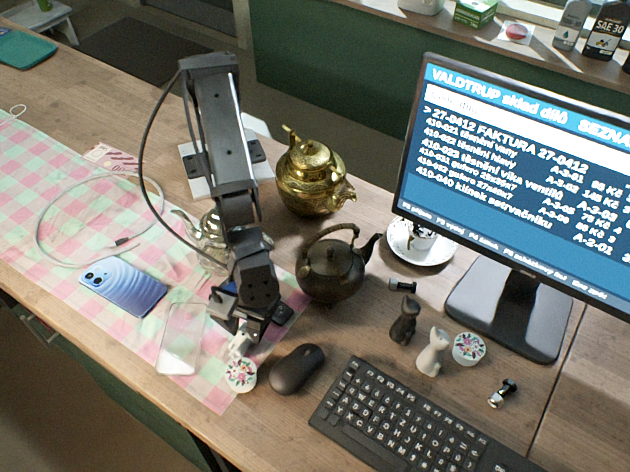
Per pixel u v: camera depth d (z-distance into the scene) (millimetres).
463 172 819
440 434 791
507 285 977
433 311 957
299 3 2463
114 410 1768
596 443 803
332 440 803
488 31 2085
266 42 2760
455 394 854
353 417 812
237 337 885
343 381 848
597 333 926
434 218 916
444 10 2198
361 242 1063
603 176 691
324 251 927
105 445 1693
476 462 769
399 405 820
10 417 1754
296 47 2661
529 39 2042
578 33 1926
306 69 2723
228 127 757
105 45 3272
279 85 2926
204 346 912
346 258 918
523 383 866
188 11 3404
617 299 799
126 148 1255
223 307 738
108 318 949
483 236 876
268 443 805
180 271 1017
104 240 1068
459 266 1023
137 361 895
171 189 1164
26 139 1277
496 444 783
